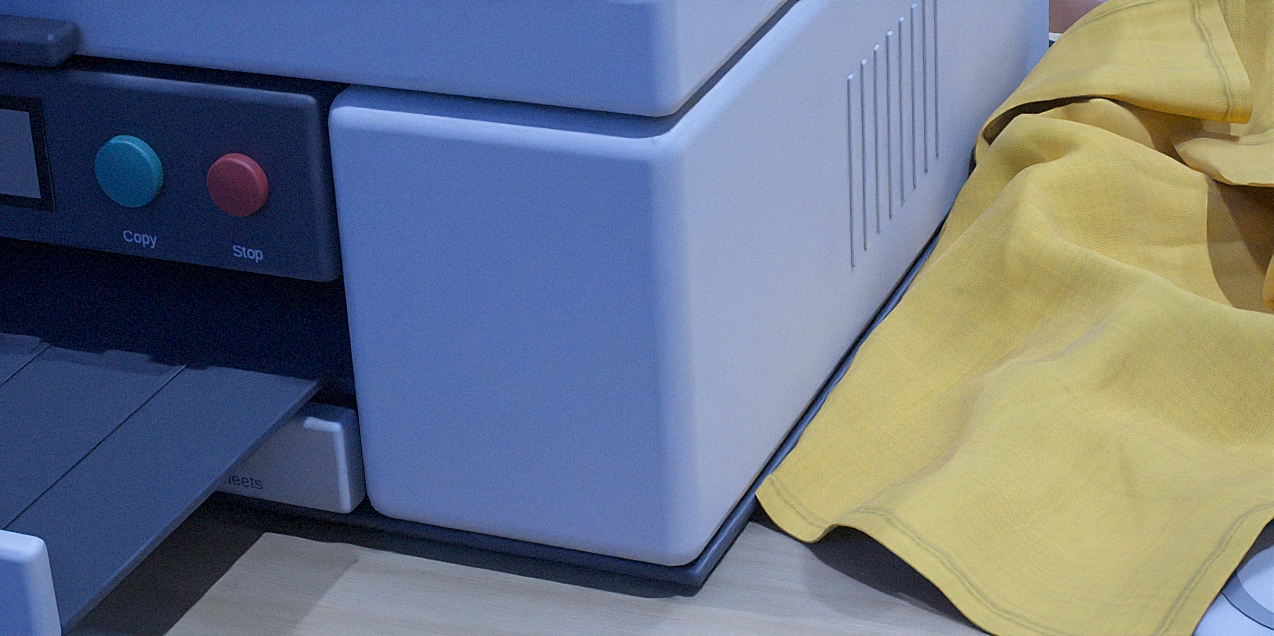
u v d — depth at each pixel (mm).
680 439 753
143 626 776
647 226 726
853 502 810
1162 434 824
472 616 774
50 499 738
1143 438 819
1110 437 818
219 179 766
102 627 777
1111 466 811
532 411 765
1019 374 834
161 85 767
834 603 770
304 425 796
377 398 783
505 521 784
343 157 753
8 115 789
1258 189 971
